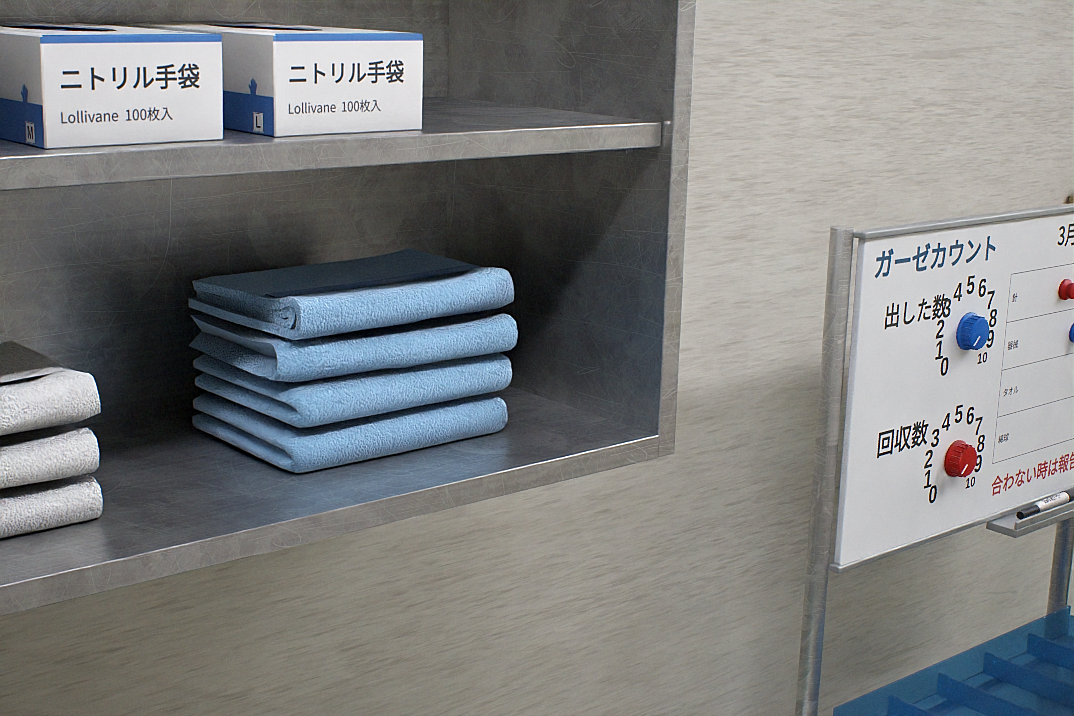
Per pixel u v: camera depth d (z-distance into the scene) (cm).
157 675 137.6
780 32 174.1
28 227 120.7
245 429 119.4
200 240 130.7
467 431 125.0
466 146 111.6
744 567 188.4
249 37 104.7
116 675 134.9
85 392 103.0
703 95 168.1
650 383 128.9
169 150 96.6
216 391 122.3
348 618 150.3
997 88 203.5
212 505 108.9
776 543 191.6
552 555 166.7
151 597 135.7
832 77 181.4
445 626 158.7
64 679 131.6
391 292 117.7
